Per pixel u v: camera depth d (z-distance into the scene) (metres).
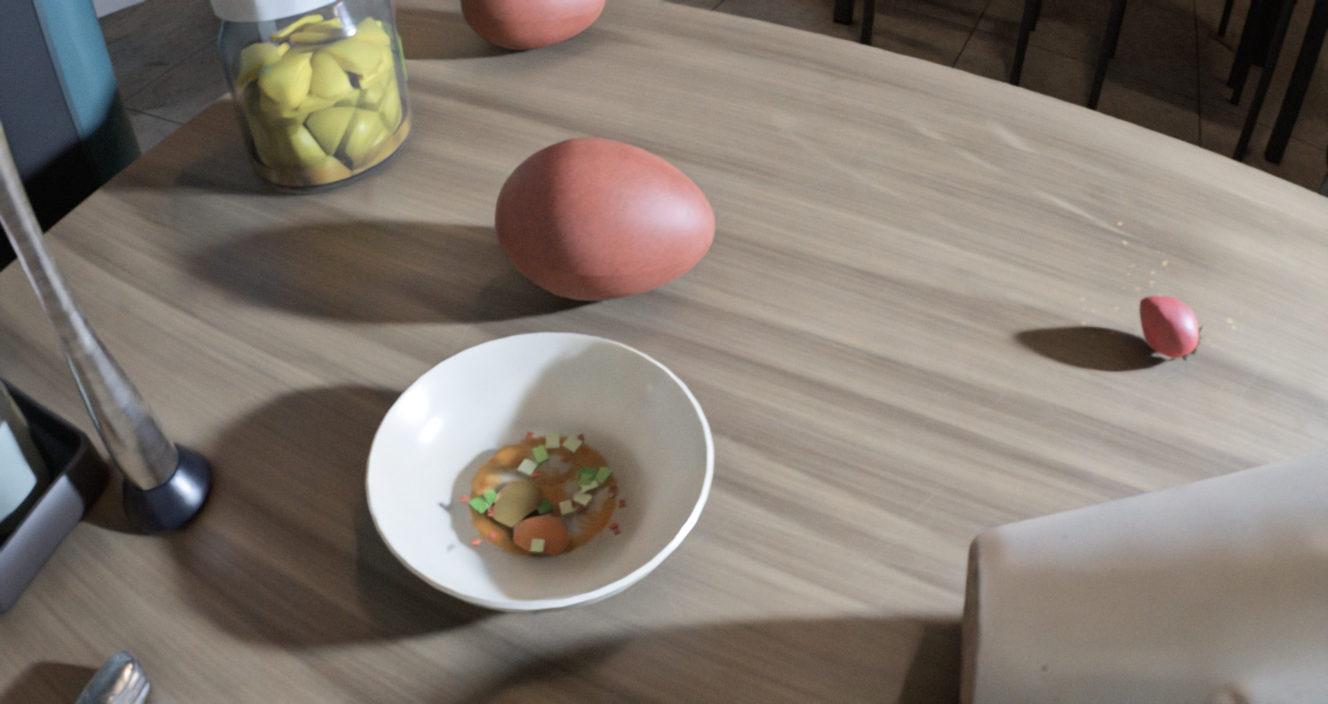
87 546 0.263
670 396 0.282
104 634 0.240
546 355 0.297
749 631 0.252
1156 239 0.380
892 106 0.453
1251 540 0.178
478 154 0.421
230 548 0.267
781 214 0.387
